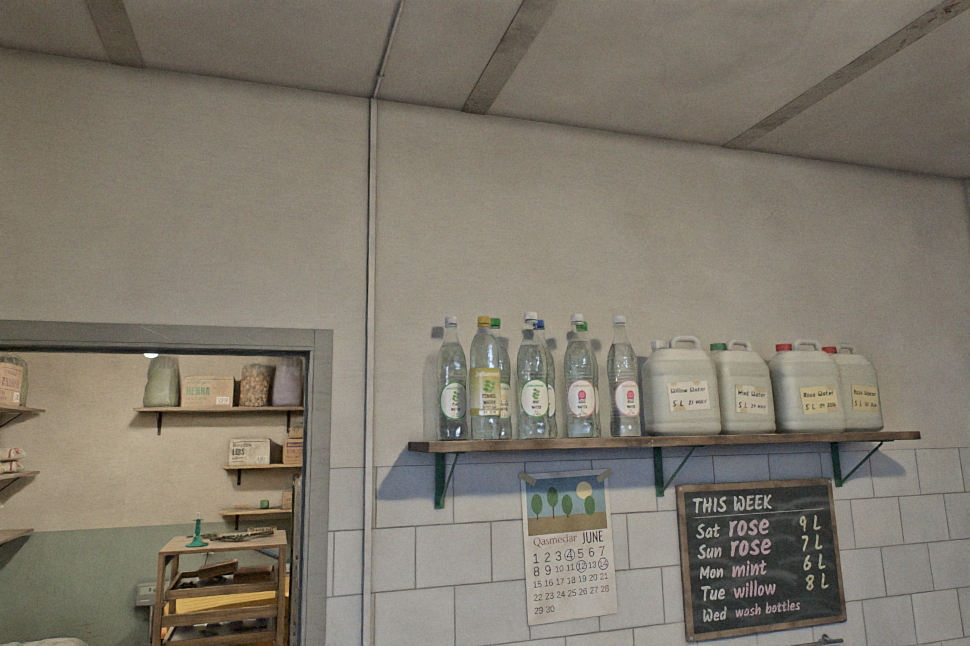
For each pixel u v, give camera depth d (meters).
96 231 1.541
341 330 1.674
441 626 1.617
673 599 1.820
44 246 1.502
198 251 1.603
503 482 1.732
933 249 2.382
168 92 1.650
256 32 1.510
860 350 2.189
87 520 4.805
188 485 5.049
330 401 1.631
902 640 2.029
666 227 2.040
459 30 1.517
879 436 1.842
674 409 1.715
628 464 1.852
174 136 1.635
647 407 1.779
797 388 1.840
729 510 1.906
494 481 1.725
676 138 2.098
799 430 1.822
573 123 1.983
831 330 2.167
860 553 2.040
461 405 1.622
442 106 1.865
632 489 1.842
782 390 1.859
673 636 1.799
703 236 2.077
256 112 1.709
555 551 1.736
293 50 1.583
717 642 1.837
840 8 1.464
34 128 1.540
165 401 4.884
